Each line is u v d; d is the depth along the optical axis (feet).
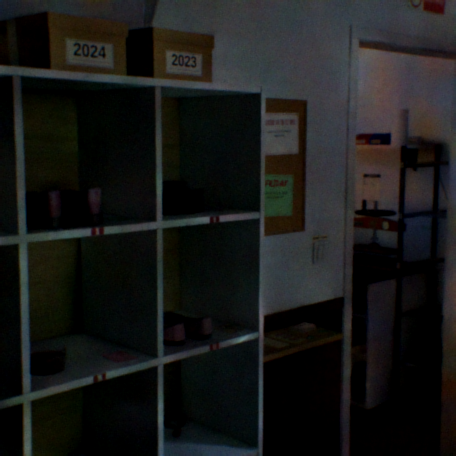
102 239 6.396
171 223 5.909
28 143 6.224
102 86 5.802
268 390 8.781
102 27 5.374
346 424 9.898
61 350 5.750
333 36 9.041
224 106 6.852
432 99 14.980
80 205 5.490
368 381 14.075
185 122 7.281
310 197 9.016
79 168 6.572
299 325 8.748
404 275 14.578
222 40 7.764
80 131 6.509
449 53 10.939
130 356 5.984
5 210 5.101
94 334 6.612
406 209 15.620
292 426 9.158
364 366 15.254
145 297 6.001
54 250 6.486
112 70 5.483
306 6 8.644
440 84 14.827
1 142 5.058
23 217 5.003
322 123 9.048
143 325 6.053
